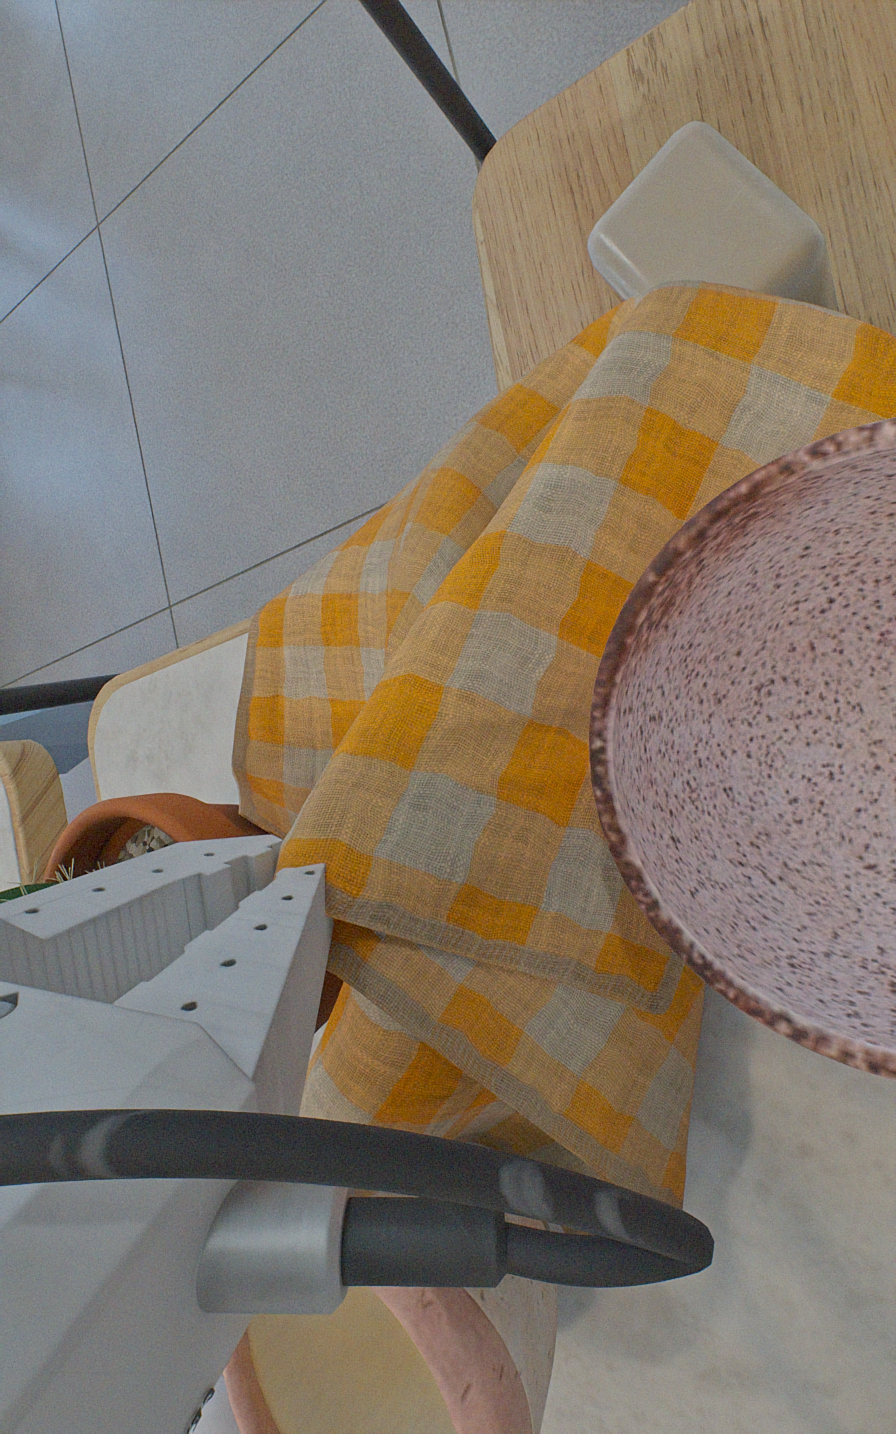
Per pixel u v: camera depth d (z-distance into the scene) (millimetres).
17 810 362
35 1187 56
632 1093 159
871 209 409
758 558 138
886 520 132
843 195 415
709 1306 191
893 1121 167
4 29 1652
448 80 499
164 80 1380
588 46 951
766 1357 184
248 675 261
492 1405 146
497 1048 145
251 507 1304
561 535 153
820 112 420
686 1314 194
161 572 1441
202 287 1348
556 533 153
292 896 117
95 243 1509
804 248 287
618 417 157
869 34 406
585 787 155
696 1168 191
